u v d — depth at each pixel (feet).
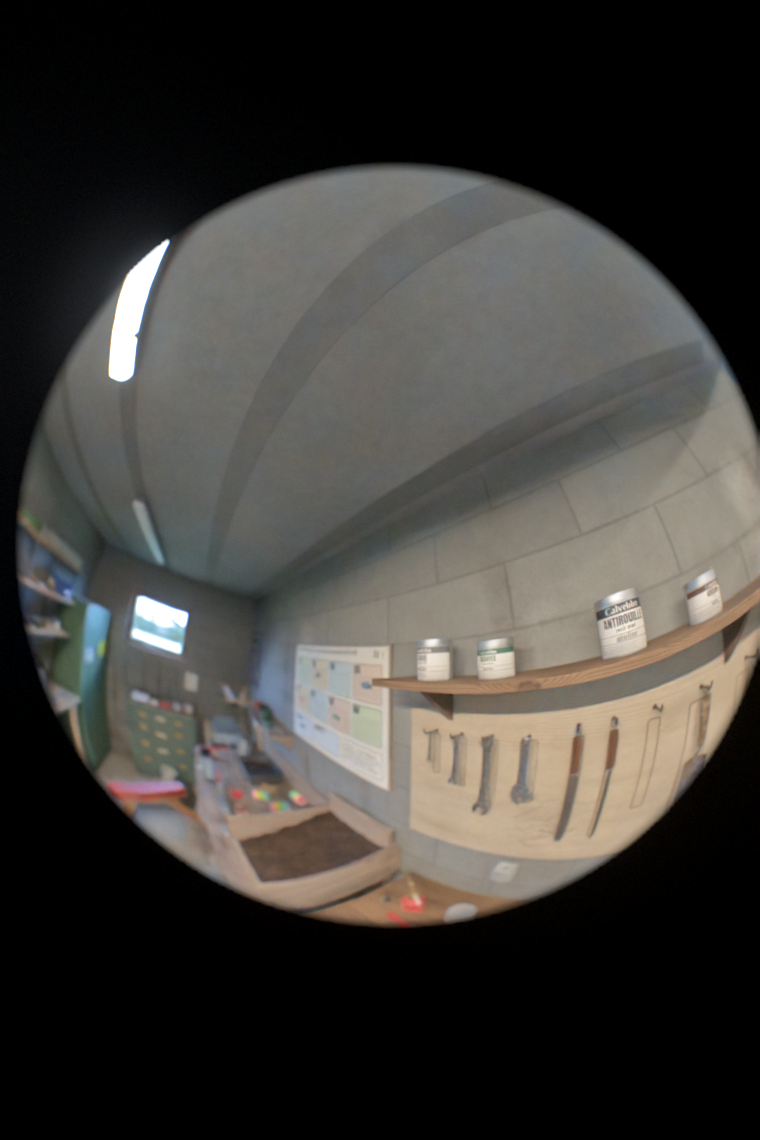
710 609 0.382
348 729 2.671
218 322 0.870
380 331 1.241
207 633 6.938
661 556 0.994
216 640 7.127
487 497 2.523
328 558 4.825
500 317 1.036
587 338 0.931
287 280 0.750
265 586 6.926
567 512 1.776
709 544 0.595
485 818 0.992
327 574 4.670
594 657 1.204
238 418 1.795
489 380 1.564
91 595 3.126
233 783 2.282
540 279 0.638
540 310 0.882
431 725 1.905
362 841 1.313
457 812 1.188
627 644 0.800
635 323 0.524
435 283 0.869
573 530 1.692
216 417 1.713
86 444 1.035
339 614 3.870
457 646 2.171
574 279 0.505
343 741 2.638
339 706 2.979
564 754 0.960
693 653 0.504
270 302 0.879
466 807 1.178
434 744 1.777
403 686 1.687
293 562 5.039
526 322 1.016
